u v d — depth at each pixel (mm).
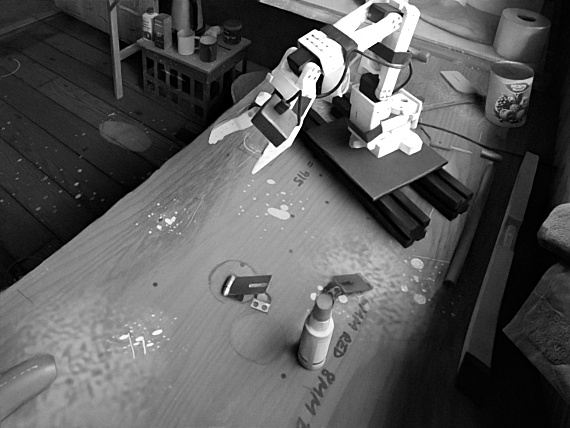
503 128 852
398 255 610
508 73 846
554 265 377
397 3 620
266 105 512
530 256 605
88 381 454
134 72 2400
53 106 2124
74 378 456
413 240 617
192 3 2037
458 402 455
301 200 692
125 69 2423
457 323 521
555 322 344
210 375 465
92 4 2751
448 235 640
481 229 648
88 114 2081
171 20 2161
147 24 2064
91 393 446
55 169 1773
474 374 443
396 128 725
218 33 2163
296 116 529
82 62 2470
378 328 517
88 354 477
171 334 504
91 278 563
